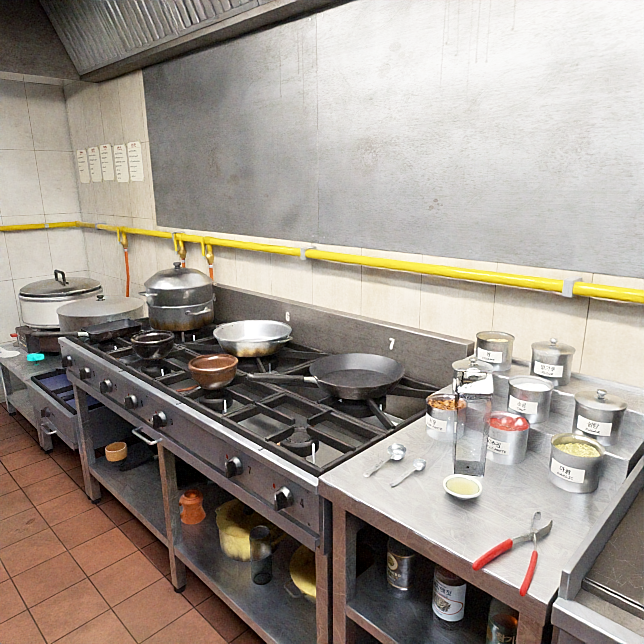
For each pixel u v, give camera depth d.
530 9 1.234
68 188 3.399
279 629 1.395
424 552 0.864
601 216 1.214
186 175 2.451
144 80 2.550
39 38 2.671
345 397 1.390
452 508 0.928
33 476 2.497
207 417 1.349
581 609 0.702
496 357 1.276
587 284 1.219
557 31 1.202
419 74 1.476
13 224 3.208
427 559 1.232
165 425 1.497
